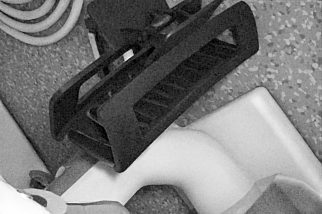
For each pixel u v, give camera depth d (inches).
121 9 10.04
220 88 13.11
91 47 15.24
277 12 11.09
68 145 18.69
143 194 17.46
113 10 9.93
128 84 9.10
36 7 15.82
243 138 12.69
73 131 9.94
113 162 9.33
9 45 17.72
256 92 12.00
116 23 9.92
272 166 12.59
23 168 19.77
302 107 11.94
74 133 9.91
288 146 12.03
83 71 9.46
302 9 10.71
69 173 11.30
